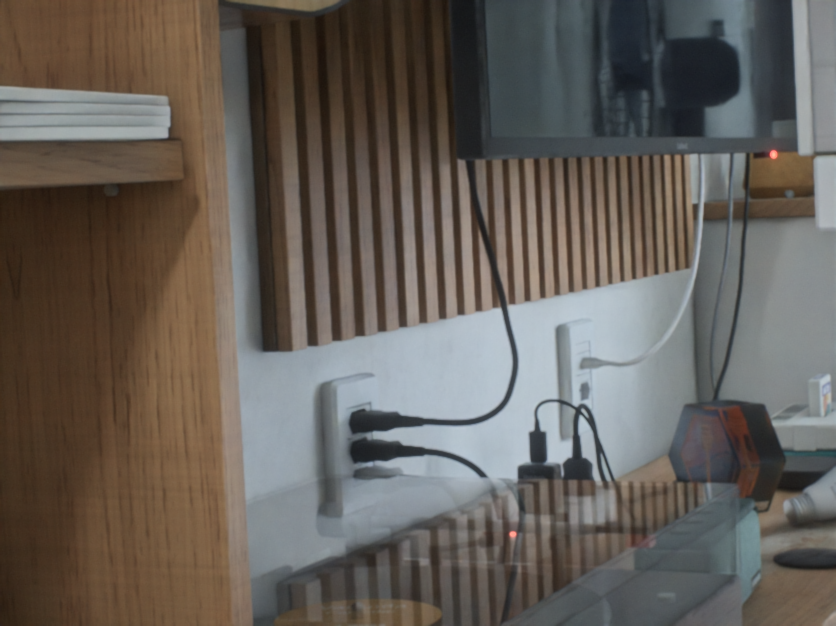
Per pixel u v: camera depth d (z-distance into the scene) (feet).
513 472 6.223
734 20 6.569
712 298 7.991
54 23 2.918
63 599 3.002
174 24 2.825
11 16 2.953
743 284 7.928
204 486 2.870
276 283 4.735
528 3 4.847
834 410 7.307
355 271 5.085
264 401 4.767
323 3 3.954
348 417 5.085
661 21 5.832
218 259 2.846
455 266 5.685
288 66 4.731
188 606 2.900
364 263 5.091
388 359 5.404
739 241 7.920
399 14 5.309
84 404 2.953
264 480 4.761
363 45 5.166
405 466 5.493
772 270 7.869
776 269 7.861
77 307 2.943
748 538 4.808
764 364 7.917
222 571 2.868
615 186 6.915
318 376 5.026
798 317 7.838
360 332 5.093
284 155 4.706
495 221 5.906
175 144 2.815
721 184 8.445
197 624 2.896
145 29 2.848
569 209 6.501
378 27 5.188
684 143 6.031
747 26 6.719
